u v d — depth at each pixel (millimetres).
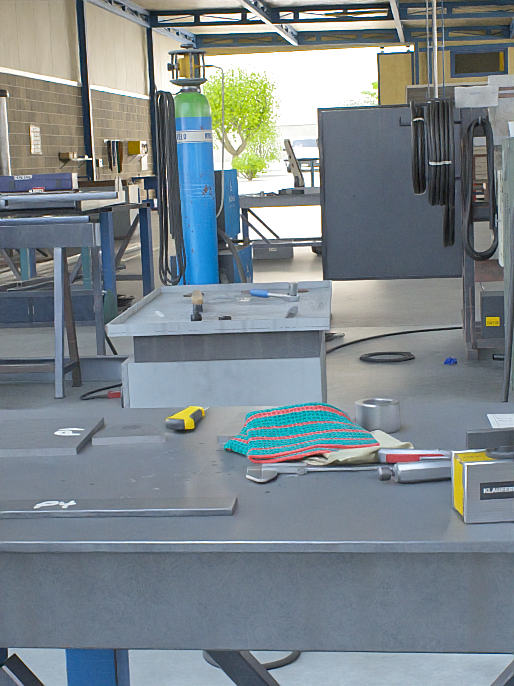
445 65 37460
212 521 1349
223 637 1334
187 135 6755
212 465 1597
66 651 1945
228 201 7285
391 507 1374
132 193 20509
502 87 7363
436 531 1281
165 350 3567
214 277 6909
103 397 6592
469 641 1299
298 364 3550
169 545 1285
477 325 8082
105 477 1559
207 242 6856
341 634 1316
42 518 1389
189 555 1326
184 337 3558
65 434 1770
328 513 1361
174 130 6727
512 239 3053
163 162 6779
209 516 1369
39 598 1356
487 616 1292
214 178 6901
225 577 1324
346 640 1316
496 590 1287
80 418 1880
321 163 9083
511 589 1285
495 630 1293
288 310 3712
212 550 1280
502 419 1793
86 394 6699
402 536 1269
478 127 7414
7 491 1512
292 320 3506
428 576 1294
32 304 7154
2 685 1399
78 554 1343
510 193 6210
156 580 1335
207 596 1330
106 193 6621
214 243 6895
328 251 9182
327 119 9045
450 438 1692
